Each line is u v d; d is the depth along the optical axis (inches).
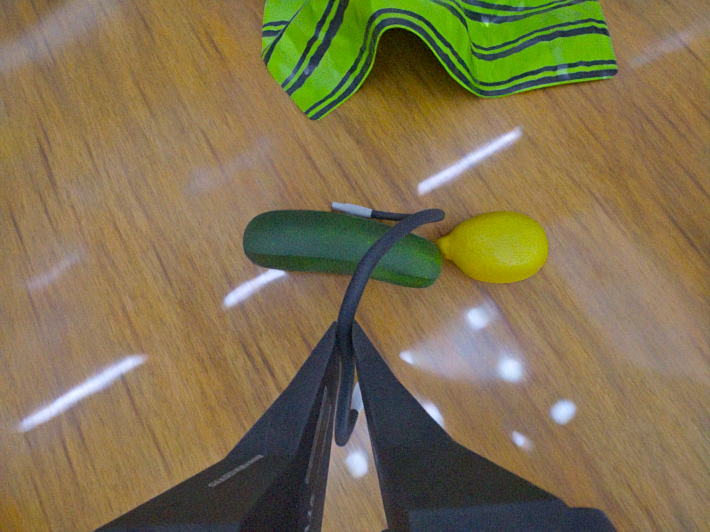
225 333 7.98
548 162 8.21
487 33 8.86
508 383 7.34
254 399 7.65
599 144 8.21
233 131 8.98
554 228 7.90
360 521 7.03
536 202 8.05
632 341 7.31
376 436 2.39
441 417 7.30
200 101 9.23
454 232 6.86
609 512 6.73
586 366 7.29
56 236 8.77
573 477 6.90
